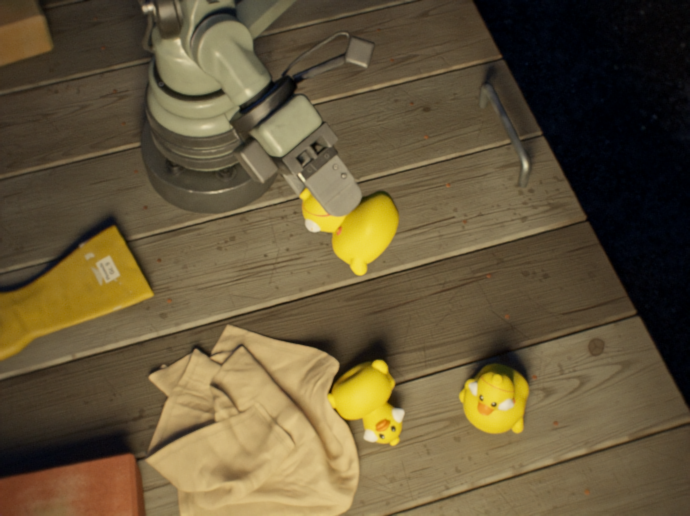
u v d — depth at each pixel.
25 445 1.203
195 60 0.948
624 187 2.586
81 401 1.232
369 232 0.978
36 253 1.341
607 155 2.640
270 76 0.970
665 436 1.206
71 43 1.532
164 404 1.229
